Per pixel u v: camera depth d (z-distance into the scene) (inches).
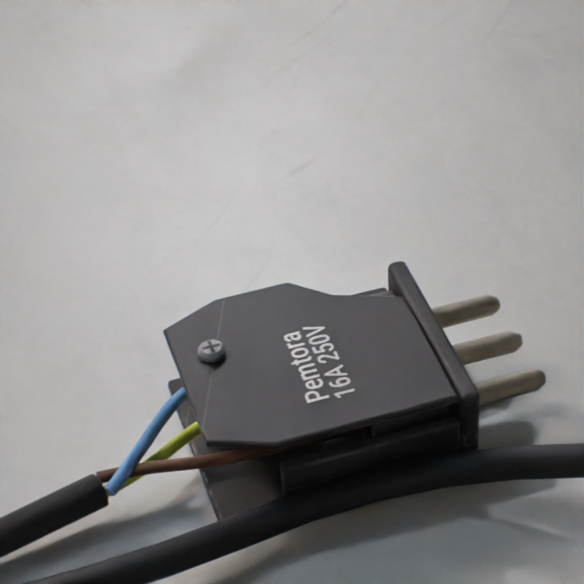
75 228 16.73
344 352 13.99
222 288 16.00
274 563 13.56
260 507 13.49
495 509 13.93
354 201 16.91
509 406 14.78
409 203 16.87
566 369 15.10
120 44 19.17
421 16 19.42
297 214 16.79
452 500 14.01
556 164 17.29
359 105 18.13
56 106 18.30
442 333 14.21
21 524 13.45
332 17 19.45
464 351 14.56
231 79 18.56
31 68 18.88
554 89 18.28
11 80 18.71
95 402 14.94
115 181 17.27
